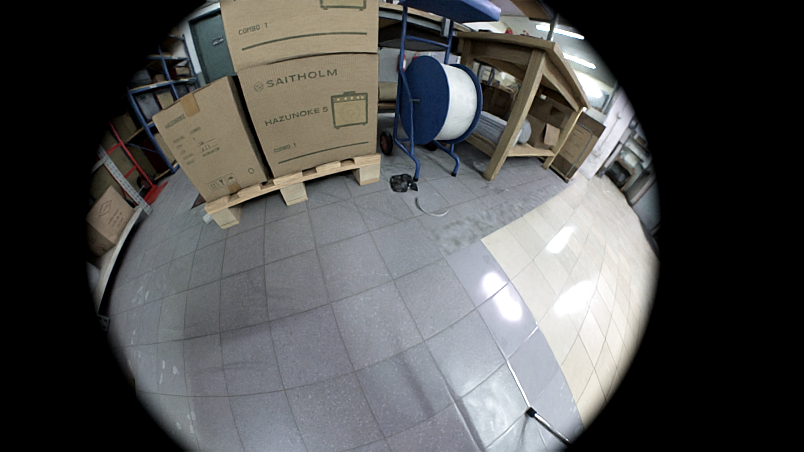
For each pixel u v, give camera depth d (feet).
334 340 1.252
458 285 1.563
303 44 0.882
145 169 2.773
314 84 1.232
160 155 2.761
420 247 1.843
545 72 1.072
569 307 1.247
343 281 1.590
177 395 0.583
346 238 1.901
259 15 0.506
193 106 0.798
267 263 1.669
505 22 4.916
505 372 0.986
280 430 0.705
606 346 0.739
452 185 2.592
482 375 1.010
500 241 1.906
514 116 1.744
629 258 1.548
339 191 2.408
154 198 2.629
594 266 1.562
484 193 2.521
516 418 0.673
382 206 2.225
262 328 1.249
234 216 1.921
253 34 0.624
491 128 2.435
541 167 3.764
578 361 0.806
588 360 0.756
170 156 3.303
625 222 2.618
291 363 1.095
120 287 1.015
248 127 1.356
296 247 1.811
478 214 2.196
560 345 1.001
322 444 0.680
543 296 1.398
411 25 1.947
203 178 1.373
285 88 1.146
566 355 0.908
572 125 2.274
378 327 1.333
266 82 1.017
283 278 1.576
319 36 0.864
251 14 0.467
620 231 2.212
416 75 1.744
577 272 1.537
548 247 1.842
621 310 0.932
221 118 1.052
